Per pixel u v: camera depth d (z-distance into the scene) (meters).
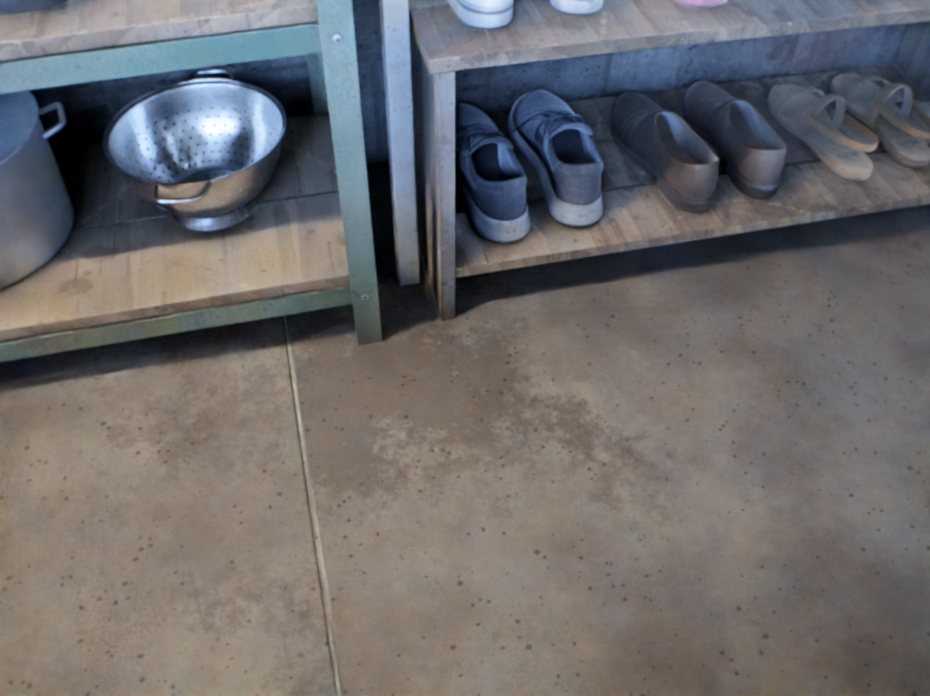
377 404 1.151
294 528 1.026
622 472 1.084
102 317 1.081
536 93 1.369
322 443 1.108
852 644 0.936
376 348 1.217
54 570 0.984
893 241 1.383
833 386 1.180
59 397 1.152
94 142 1.348
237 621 0.947
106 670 0.908
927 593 0.976
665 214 1.263
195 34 0.844
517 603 0.966
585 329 1.245
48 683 0.897
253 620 0.949
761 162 1.247
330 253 1.155
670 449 1.108
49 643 0.926
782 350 1.223
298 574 0.986
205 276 1.123
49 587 0.970
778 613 0.960
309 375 1.183
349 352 1.211
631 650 0.931
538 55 0.966
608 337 1.236
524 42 0.966
